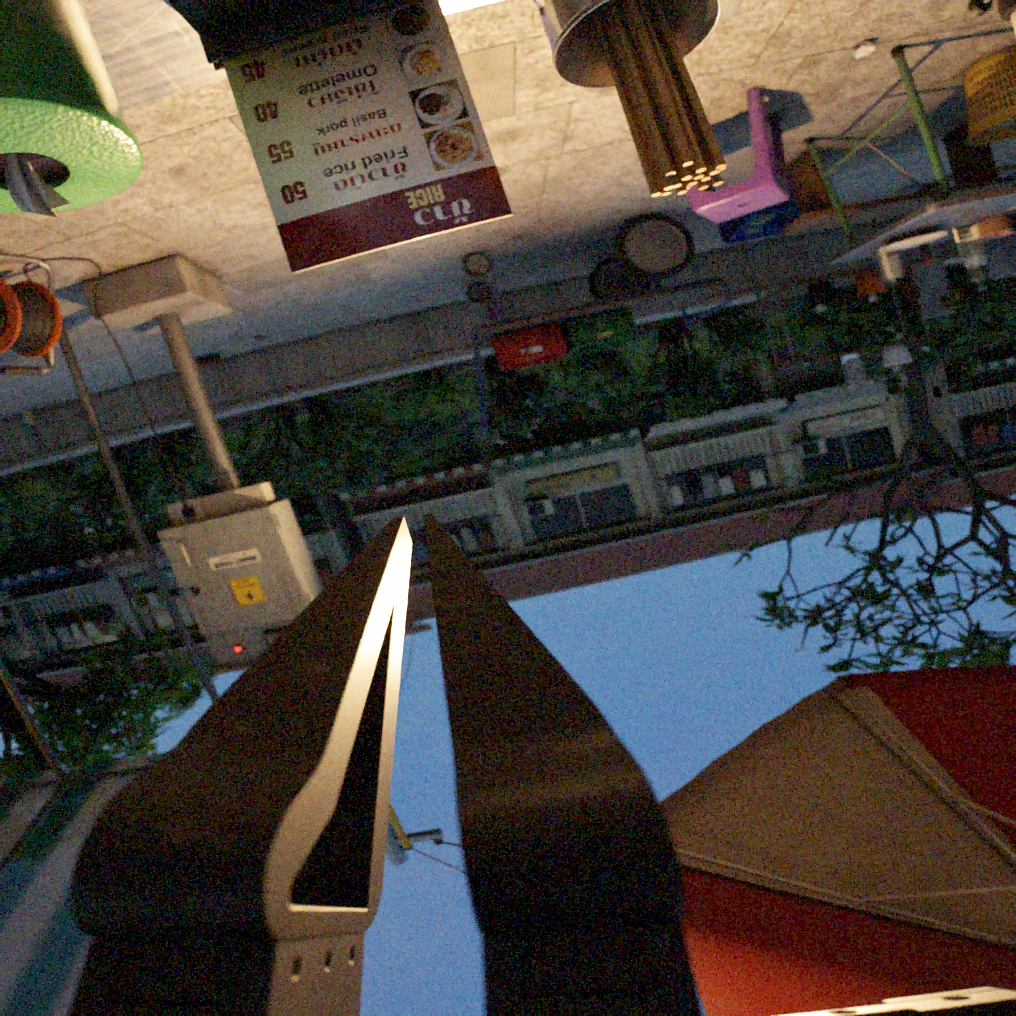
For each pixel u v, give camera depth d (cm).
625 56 30.4
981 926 118.4
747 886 134.8
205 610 187.1
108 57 35.5
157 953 5.1
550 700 7.2
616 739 6.5
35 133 27.8
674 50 29.7
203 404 194.6
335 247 37.0
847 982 105.6
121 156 32.2
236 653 191.2
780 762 171.7
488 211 35.7
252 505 188.3
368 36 34.0
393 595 10.2
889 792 156.4
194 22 33.8
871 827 146.1
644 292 251.6
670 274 244.2
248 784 6.0
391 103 34.8
